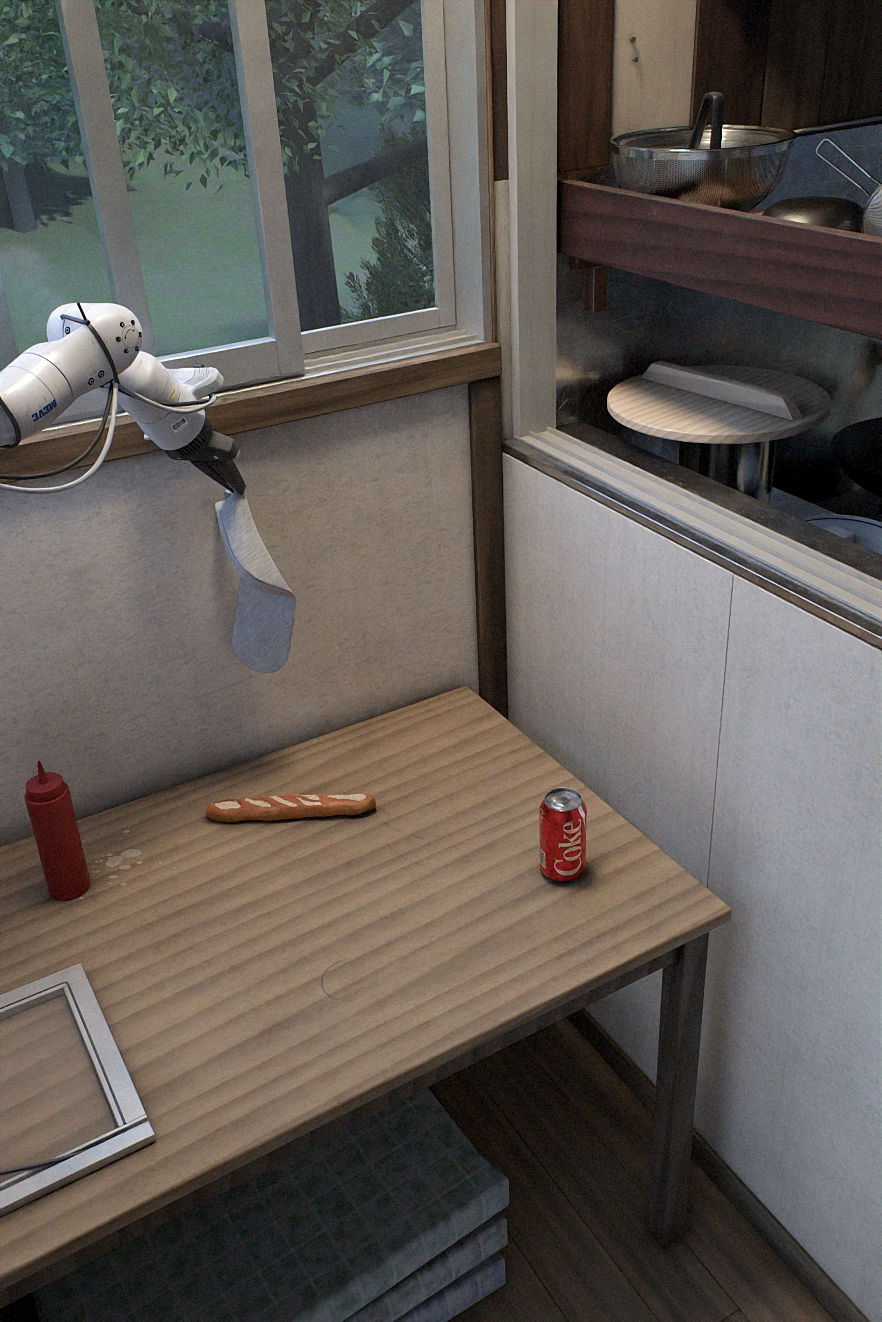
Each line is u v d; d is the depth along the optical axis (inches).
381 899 61.87
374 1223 66.93
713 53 69.81
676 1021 63.47
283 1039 54.06
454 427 71.56
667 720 66.31
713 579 59.19
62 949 59.75
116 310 51.32
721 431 66.89
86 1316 63.22
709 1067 73.31
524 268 68.50
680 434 67.32
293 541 69.14
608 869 63.16
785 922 62.24
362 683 76.12
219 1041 54.13
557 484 69.19
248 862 64.93
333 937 59.59
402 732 75.36
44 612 63.22
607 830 65.99
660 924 59.42
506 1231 70.02
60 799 60.12
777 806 59.99
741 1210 74.42
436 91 65.61
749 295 57.51
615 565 66.37
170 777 71.62
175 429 56.45
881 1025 57.97
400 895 62.07
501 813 67.71
